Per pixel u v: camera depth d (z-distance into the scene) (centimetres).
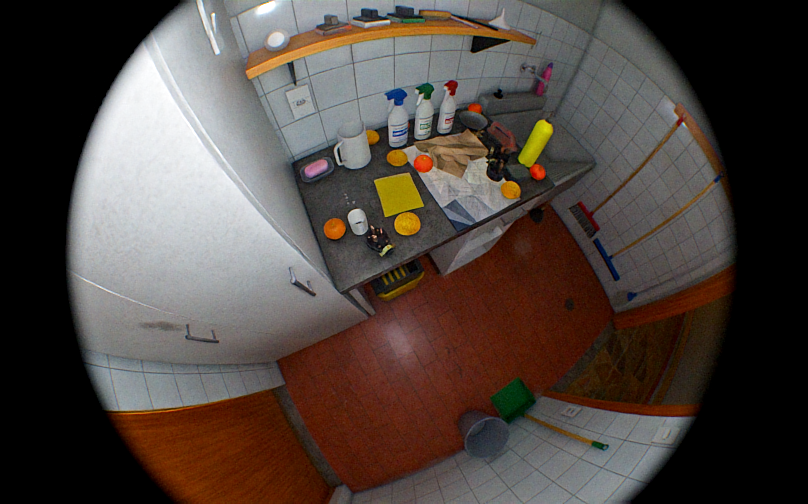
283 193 45.0
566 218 169.1
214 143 15.8
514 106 97.2
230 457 50.6
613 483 20.9
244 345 66.7
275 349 94.1
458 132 86.3
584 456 45.1
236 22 24.0
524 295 149.4
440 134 85.3
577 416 73.7
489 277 154.4
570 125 120.8
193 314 33.4
